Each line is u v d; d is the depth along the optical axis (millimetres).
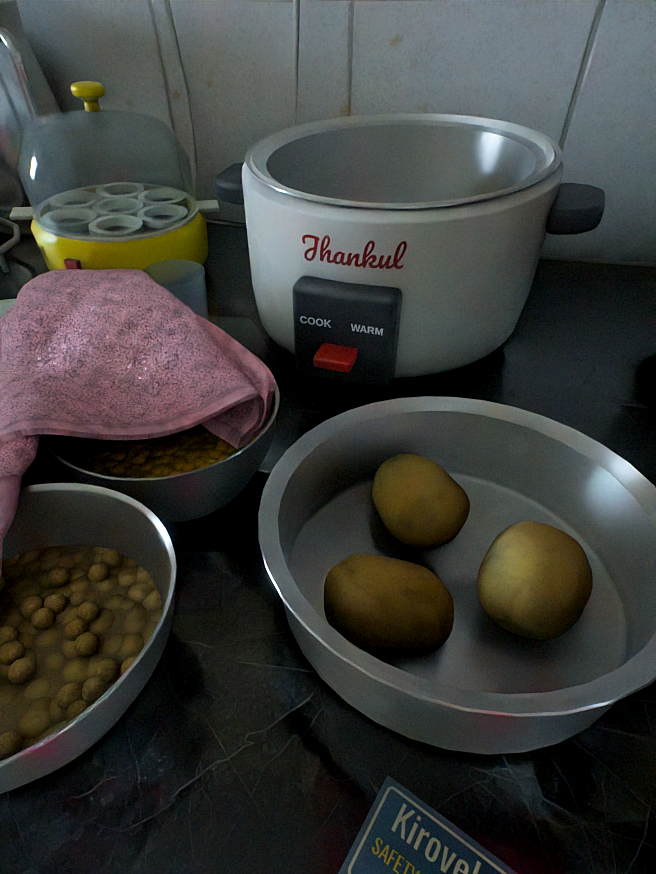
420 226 359
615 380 456
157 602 281
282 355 496
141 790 246
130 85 665
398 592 263
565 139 561
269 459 395
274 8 577
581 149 562
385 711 248
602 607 302
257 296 468
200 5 597
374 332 389
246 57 608
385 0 545
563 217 400
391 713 246
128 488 304
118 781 249
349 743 257
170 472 353
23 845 236
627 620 294
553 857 229
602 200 411
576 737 259
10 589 288
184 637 295
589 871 226
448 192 527
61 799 246
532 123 561
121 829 237
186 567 328
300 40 584
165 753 256
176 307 389
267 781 247
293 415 432
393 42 560
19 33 618
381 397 447
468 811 239
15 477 285
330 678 264
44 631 269
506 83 550
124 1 619
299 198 378
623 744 258
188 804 242
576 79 534
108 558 291
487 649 285
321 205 370
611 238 597
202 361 366
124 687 224
